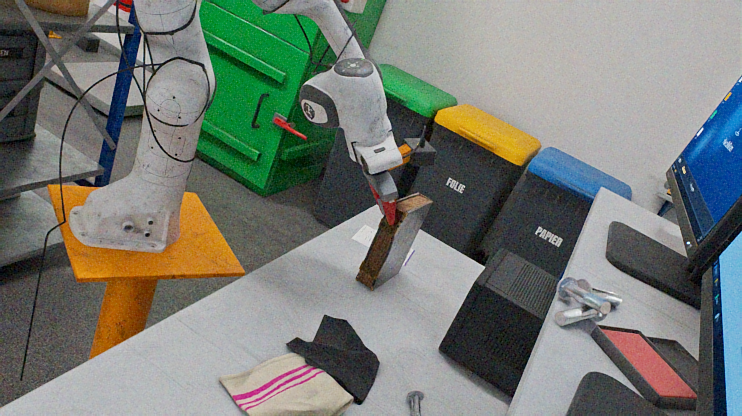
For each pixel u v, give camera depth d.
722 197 0.737
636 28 3.010
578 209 2.675
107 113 3.427
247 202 3.238
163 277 1.197
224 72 3.222
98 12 1.777
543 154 2.825
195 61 1.150
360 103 1.031
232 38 3.150
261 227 3.062
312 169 3.745
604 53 3.097
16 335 1.885
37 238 2.106
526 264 1.261
